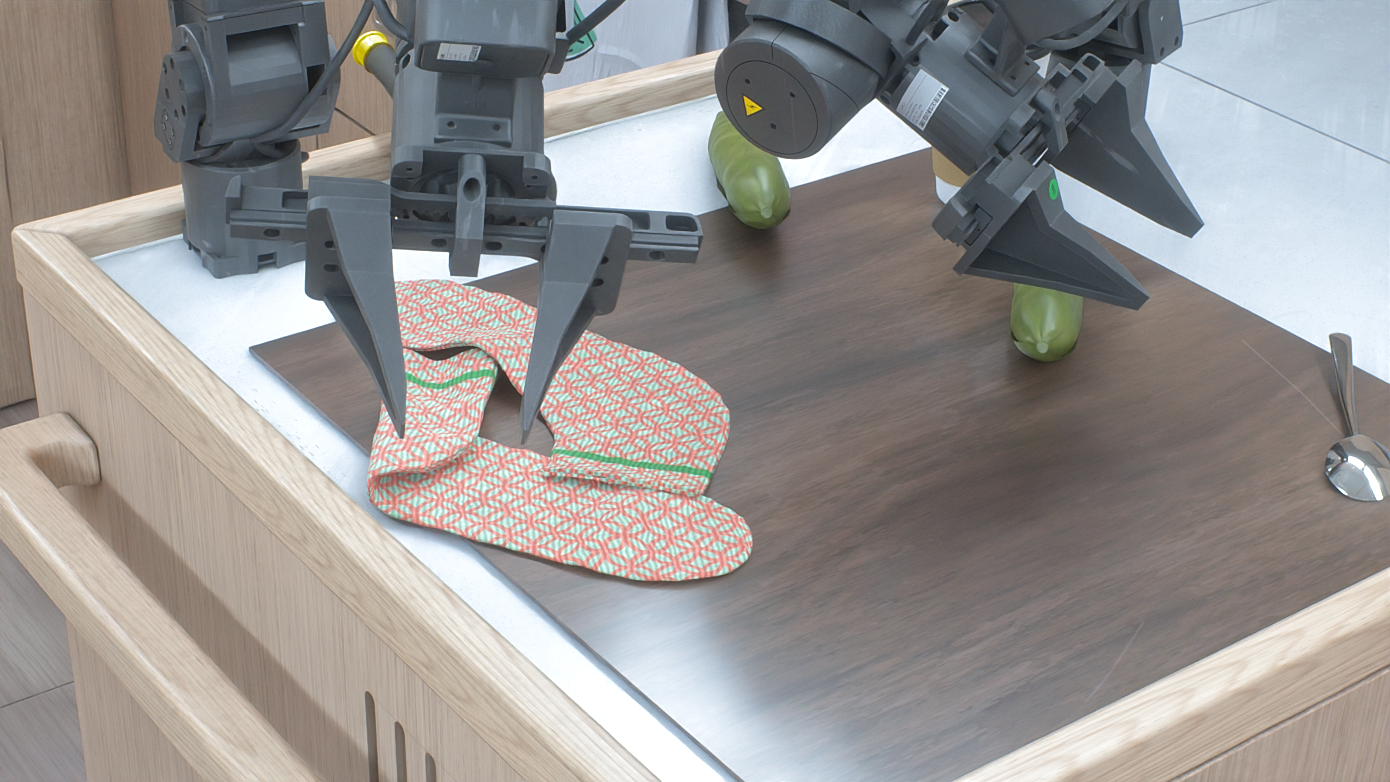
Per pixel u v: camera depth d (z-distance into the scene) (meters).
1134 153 1.103
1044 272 1.060
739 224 1.251
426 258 1.215
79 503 1.231
